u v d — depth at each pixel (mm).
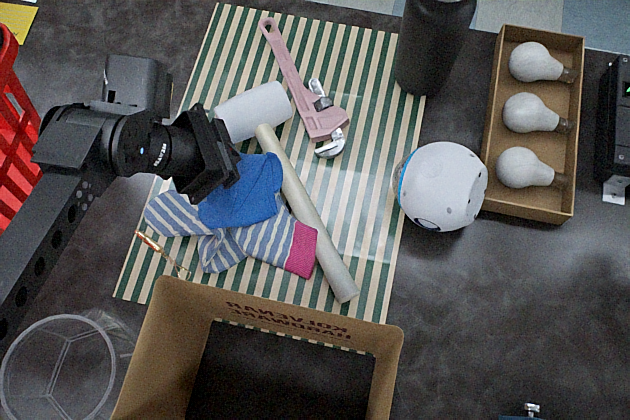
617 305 725
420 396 688
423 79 780
